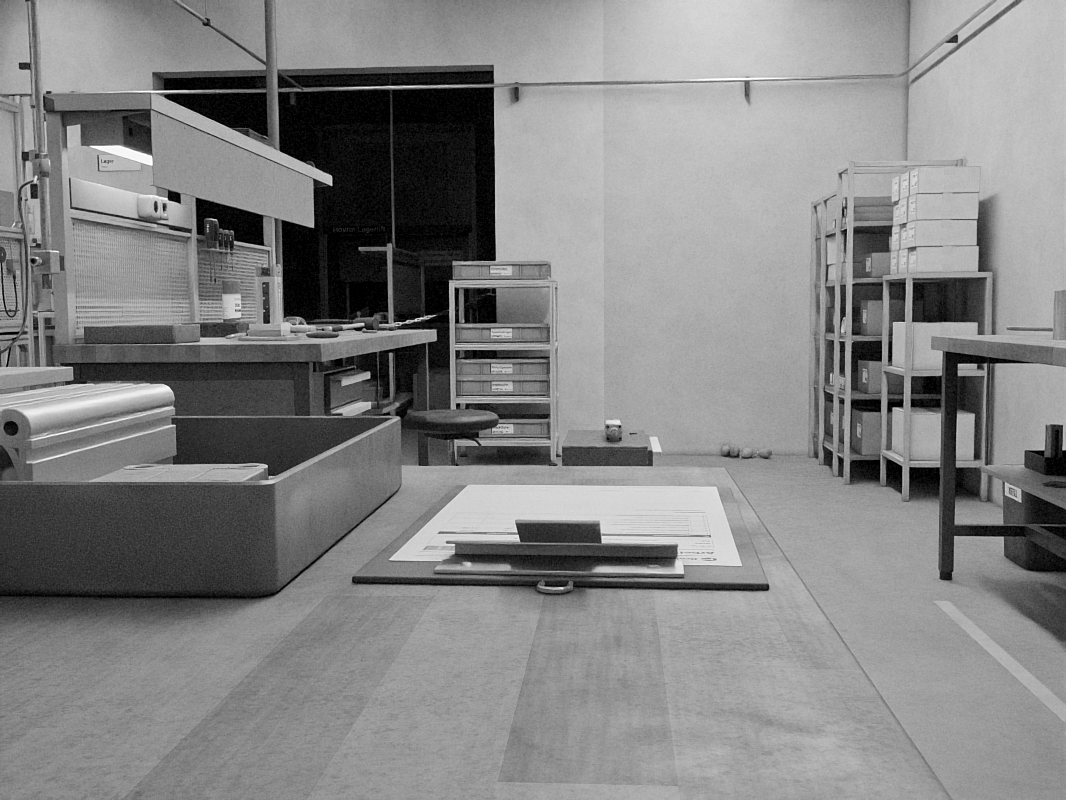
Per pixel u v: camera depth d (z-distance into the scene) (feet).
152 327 10.446
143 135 11.055
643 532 1.787
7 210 25.391
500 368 23.874
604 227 25.138
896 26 24.356
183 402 11.697
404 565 1.576
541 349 23.616
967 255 18.780
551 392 23.671
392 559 1.609
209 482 1.428
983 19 19.442
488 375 23.870
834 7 24.416
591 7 24.779
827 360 25.022
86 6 25.571
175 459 2.328
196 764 0.917
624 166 25.001
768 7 24.513
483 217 41.229
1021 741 8.617
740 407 25.240
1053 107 16.339
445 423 13.042
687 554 1.625
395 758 0.925
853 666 1.151
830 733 0.971
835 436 21.985
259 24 25.326
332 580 1.534
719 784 0.870
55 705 1.058
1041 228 16.795
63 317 10.431
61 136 10.315
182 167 10.938
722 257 25.006
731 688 1.087
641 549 1.611
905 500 19.139
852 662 1.164
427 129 39.508
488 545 1.634
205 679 1.127
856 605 12.542
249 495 1.423
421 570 1.545
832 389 22.628
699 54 24.695
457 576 1.508
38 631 1.303
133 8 25.499
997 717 9.118
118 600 1.439
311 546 1.610
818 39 24.492
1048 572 14.025
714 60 24.682
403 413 36.139
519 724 0.998
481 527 1.838
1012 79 18.021
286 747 0.950
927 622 11.852
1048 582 13.522
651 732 0.977
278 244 16.846
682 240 25.039
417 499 2.182
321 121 45.730
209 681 1.121
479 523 1.872
